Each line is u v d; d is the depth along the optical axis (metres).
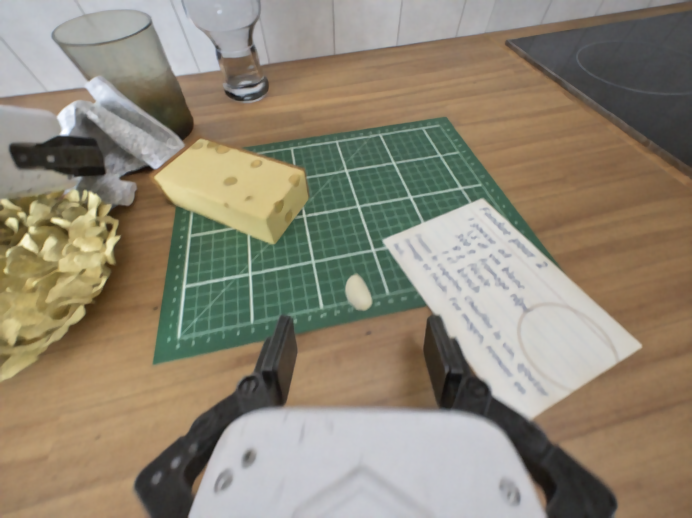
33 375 0.186
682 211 0.249
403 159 0.292
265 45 0.404
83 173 0.243
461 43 0.446
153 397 0.177
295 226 0.247
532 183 0.272
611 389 0.174
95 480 0.155
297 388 0.178
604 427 0.163
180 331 0.197
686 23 0.444
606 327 0.190
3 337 0.172
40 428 0.170
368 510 0.077
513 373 0.176
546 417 0.166
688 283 0.211
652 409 0.168
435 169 0.283
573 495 0.095
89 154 0.197
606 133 0.311
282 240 0.238
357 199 0.263
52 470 0.159
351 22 0.406
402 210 0.254
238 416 0.122
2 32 0.336
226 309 0.205
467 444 0.090
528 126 0.322
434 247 0.229
